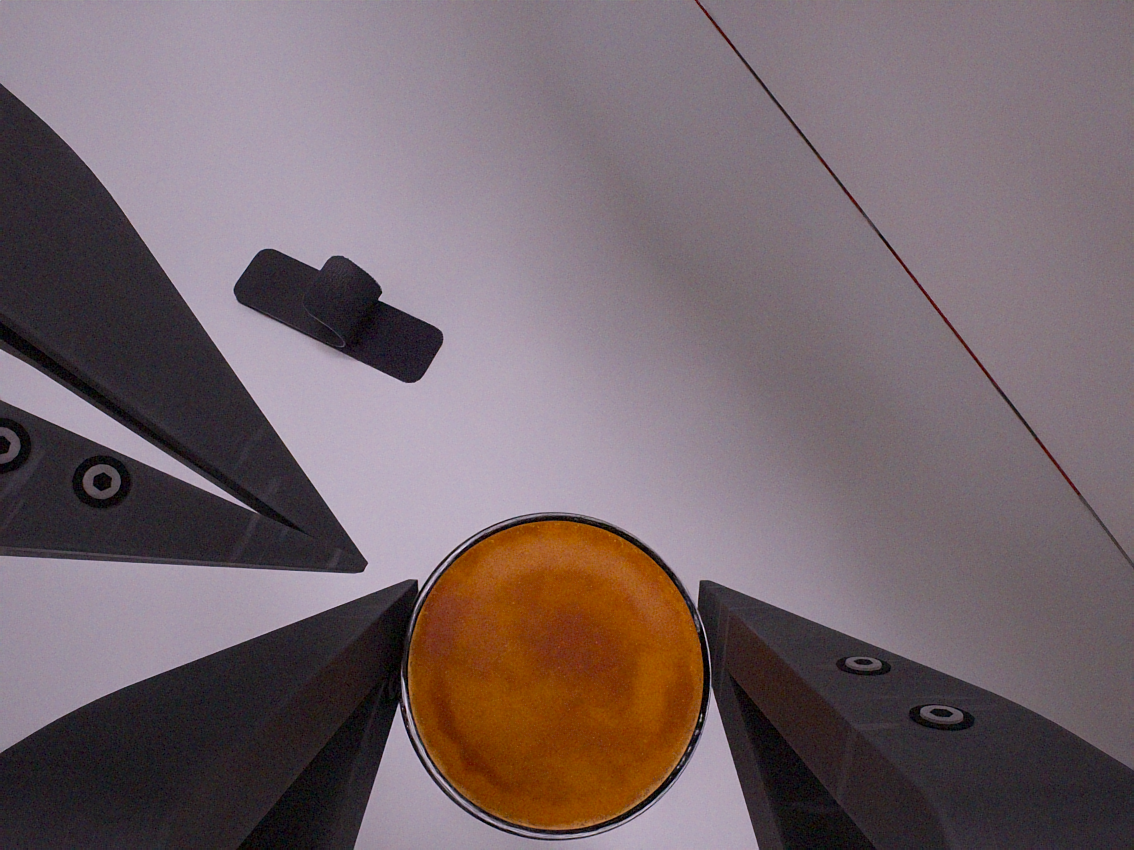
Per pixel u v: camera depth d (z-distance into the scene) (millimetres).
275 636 110
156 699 88
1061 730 81
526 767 122
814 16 386
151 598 365
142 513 102
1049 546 371
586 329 404
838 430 388
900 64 352
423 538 373
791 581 366
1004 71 307
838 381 396
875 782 79
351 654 110
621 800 123
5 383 397
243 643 107
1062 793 70
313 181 431
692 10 465
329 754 116
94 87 450
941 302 402
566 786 122
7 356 401
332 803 110
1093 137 287
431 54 456
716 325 405
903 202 393
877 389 394
